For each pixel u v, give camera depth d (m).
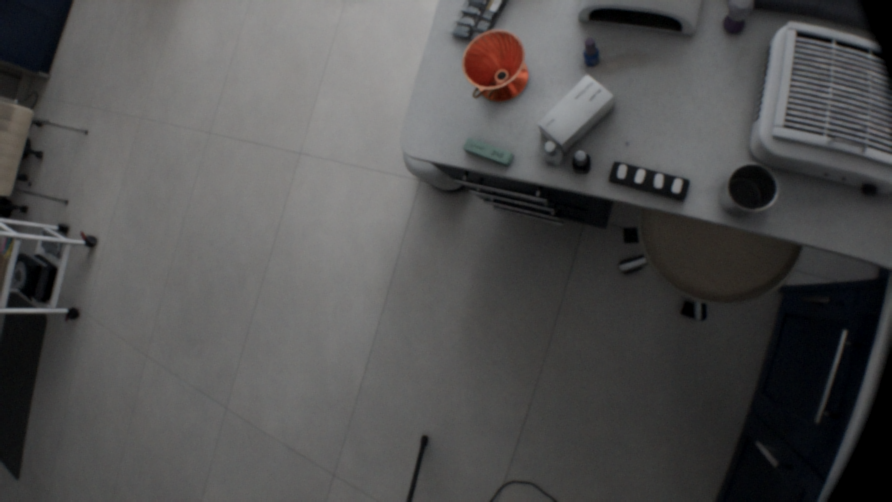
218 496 2.069
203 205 2.367
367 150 1.958
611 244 1.478
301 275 2.024
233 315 2.171
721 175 0.741
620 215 1.477
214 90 2.452
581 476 1.413
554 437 1.471
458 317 1.679
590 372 1.452
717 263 0.947
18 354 3.034
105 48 3.035
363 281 1.879
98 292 2.684
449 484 1.604
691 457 1.277
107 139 2.856
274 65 2.276
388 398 1.759
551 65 0.904
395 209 1.858
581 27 0.886
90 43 3.144
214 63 2.484
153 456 2.297
